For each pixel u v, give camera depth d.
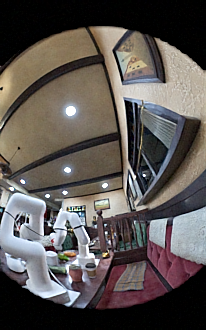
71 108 1.127
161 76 0.126
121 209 3.294
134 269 0.280
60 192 3.729
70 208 3.937
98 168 2.533
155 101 0.303
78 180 2.965
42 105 0.931
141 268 0.264
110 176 2.779
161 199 0.543
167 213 0.429
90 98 1.037
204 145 0.118
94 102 1.104
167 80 0.124
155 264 0.210
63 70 0.481
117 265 0.468
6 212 0.118
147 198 0.713
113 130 1.590
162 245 0.257
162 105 0.269
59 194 3.934
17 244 0.072
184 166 0.264
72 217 0.481
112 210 3.371
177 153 0.221
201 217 0.087
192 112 0.117
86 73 0.656
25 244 0.094
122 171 2.737
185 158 0.248
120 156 2.221
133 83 0.360
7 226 0.090
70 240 1.167
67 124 1.361
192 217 0.133
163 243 0.257
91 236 2.431
